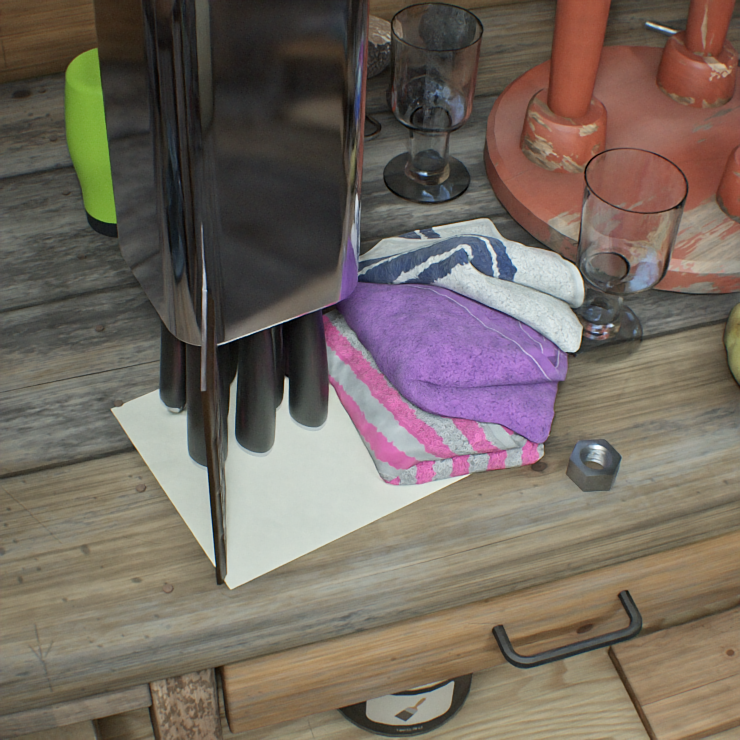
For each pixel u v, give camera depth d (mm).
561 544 832
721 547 947
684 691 1490
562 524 843
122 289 979
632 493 861
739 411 913
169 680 863
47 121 1121
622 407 913
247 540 827
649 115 1092
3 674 754
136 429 886
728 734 1473
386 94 1117
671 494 861
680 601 985
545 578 850
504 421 839
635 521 846
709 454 886
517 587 847
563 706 1497
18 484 851
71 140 958
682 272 969
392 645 897
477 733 1471
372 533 834
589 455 872
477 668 957
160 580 804
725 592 999
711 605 1596
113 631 778
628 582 938
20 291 974
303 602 797
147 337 946
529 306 877
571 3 944
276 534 831
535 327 886
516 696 1505
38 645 769
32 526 828
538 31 1239
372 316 891
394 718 1436
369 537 832
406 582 809
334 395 912
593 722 1483
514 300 874
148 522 834
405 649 906
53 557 813
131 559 814
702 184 1031
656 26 1240
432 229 1027
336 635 821
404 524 839
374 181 1073
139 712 1475
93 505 841
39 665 759
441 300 893
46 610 786
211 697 893
